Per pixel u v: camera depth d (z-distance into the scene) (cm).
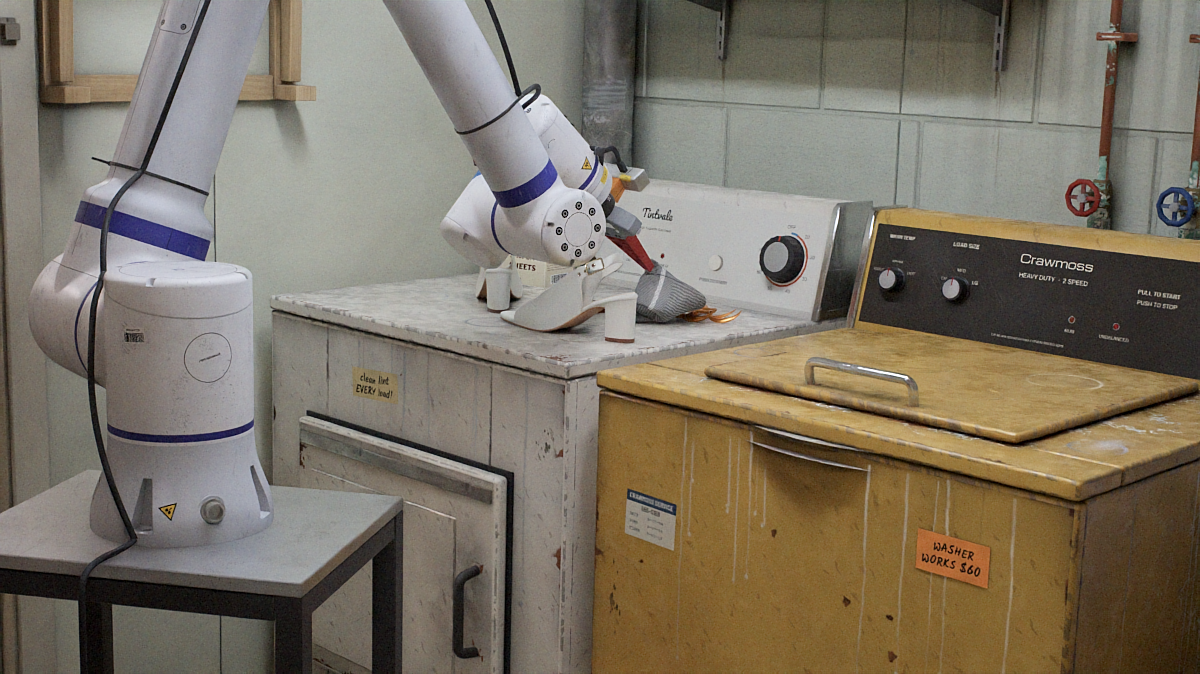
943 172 262.9
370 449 244.2
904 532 180.6
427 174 289.9
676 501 204.6
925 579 179.3
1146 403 197.8
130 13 245.3
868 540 184.2
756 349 228.9
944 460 175.4
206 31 191.8
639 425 207.7
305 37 267.7
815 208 256.1
